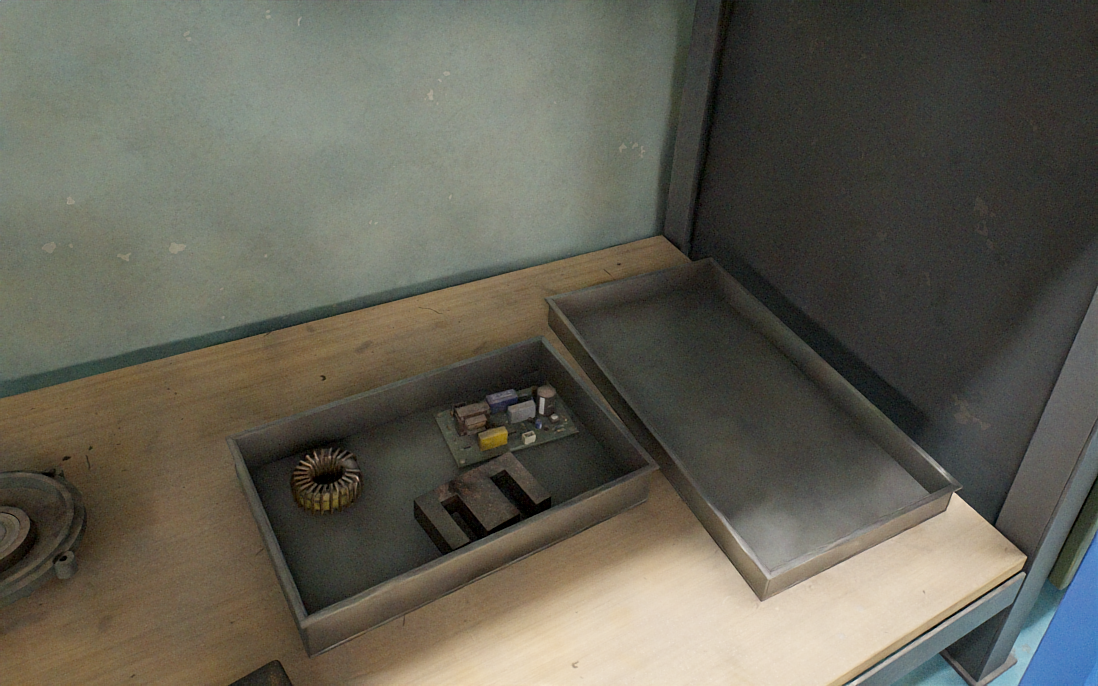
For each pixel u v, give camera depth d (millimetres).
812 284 1060
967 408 900
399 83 954
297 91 898
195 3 809
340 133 944
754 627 714
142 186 859
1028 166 791
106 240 864
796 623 721
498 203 1100
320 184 959
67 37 767
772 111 1062
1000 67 796
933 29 848
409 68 953
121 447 799
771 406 937
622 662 675
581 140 1125
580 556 753
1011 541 827
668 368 971
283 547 724
